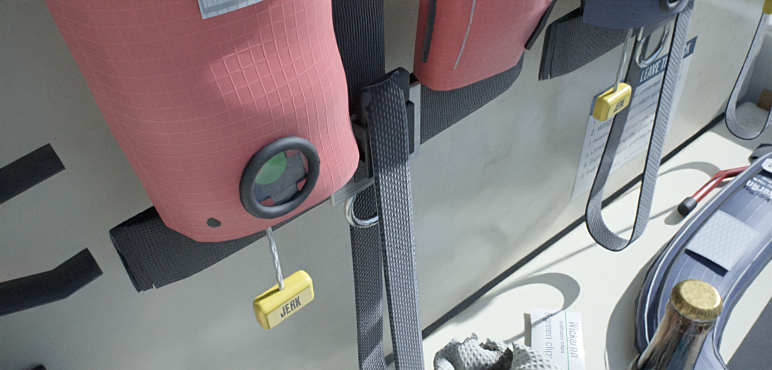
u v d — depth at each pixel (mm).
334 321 502
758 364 560
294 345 482
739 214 659
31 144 278
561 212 687
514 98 516
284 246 420
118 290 349
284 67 222
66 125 285
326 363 524
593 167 682
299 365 500
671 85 517
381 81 305
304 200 262
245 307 424
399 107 316
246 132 226
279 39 216
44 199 295
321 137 257
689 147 835
